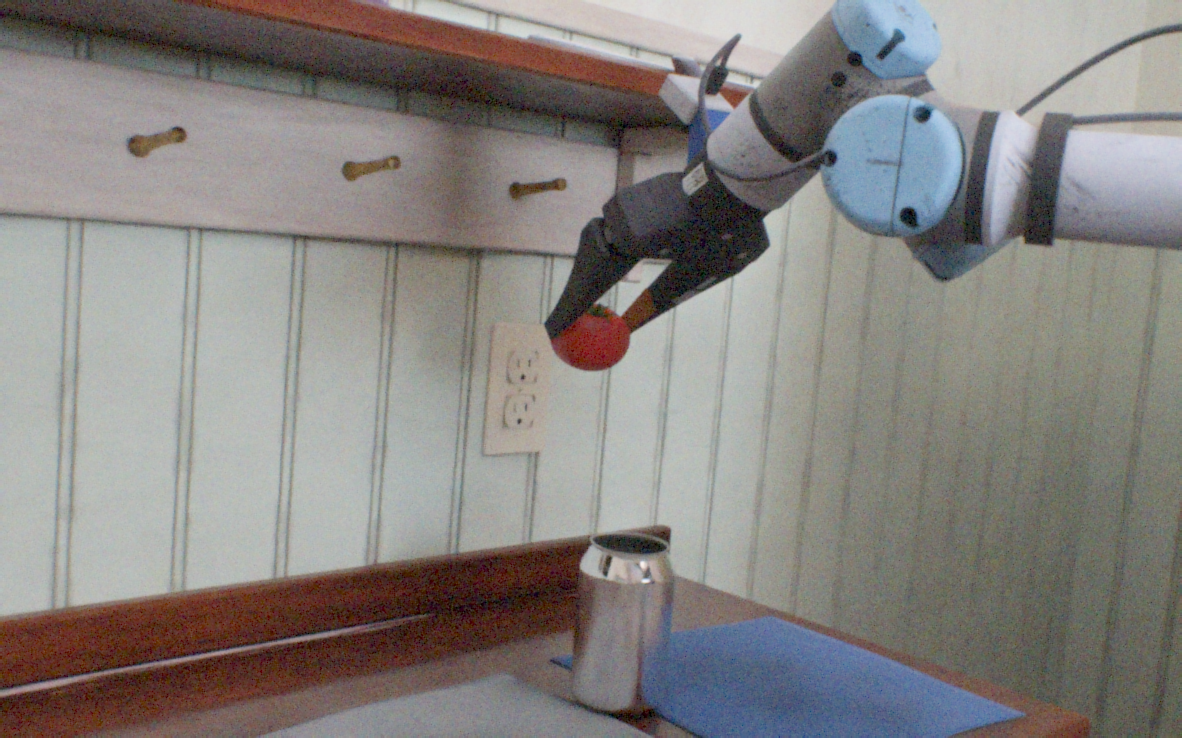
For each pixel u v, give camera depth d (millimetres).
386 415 986
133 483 848
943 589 1637
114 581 848
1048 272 1715
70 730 736
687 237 765
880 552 1516
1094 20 1710
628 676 816
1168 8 1792
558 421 1114
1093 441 1879
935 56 666
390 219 939
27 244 779
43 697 781
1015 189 544
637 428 1186
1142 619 1827
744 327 1277
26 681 798
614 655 815
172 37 772
